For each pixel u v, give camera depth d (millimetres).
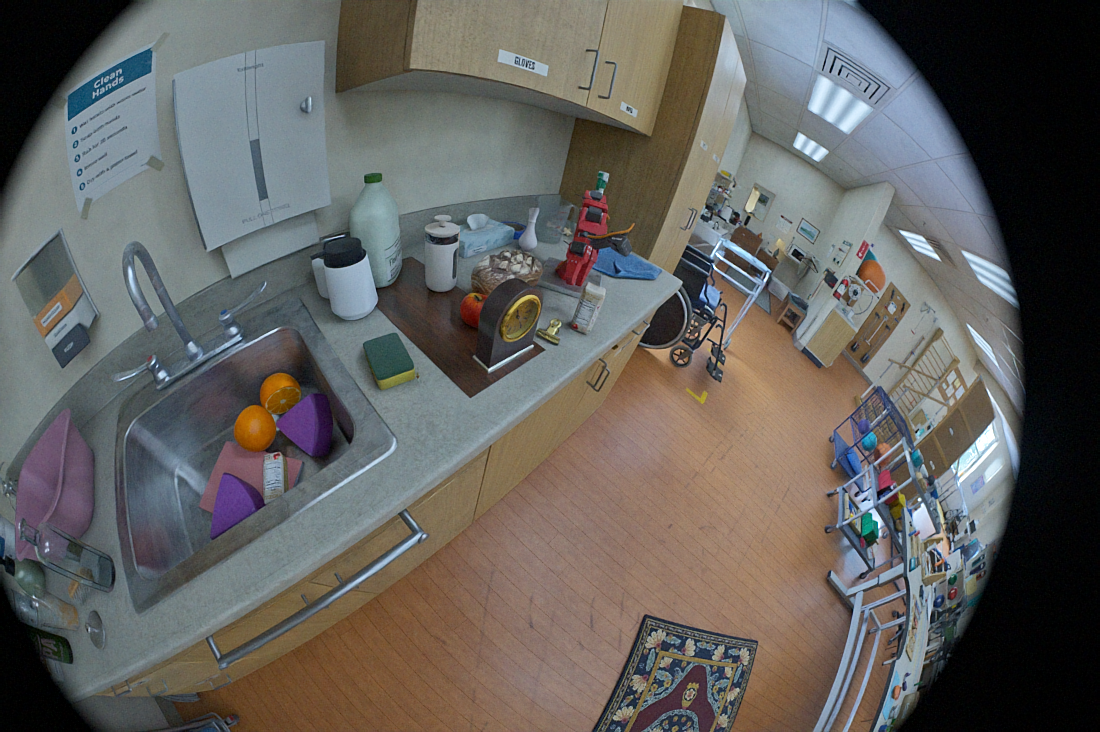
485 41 260
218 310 502
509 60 309
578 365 560
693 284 1629
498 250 846
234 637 312
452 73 290
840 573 911
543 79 373
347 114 439
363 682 683
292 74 247
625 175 879
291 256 577
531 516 1234
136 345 351
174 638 142
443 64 266
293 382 563
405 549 416
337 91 372
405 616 897
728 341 2243
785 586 955
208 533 380
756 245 3921
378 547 534
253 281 537
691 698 642
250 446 469
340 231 640
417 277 693
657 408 1734
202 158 243
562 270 748
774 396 2027
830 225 2656
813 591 886
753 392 2004
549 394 523
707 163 838
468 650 840
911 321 1719
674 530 1223
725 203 3635
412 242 815
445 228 558
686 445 1570
